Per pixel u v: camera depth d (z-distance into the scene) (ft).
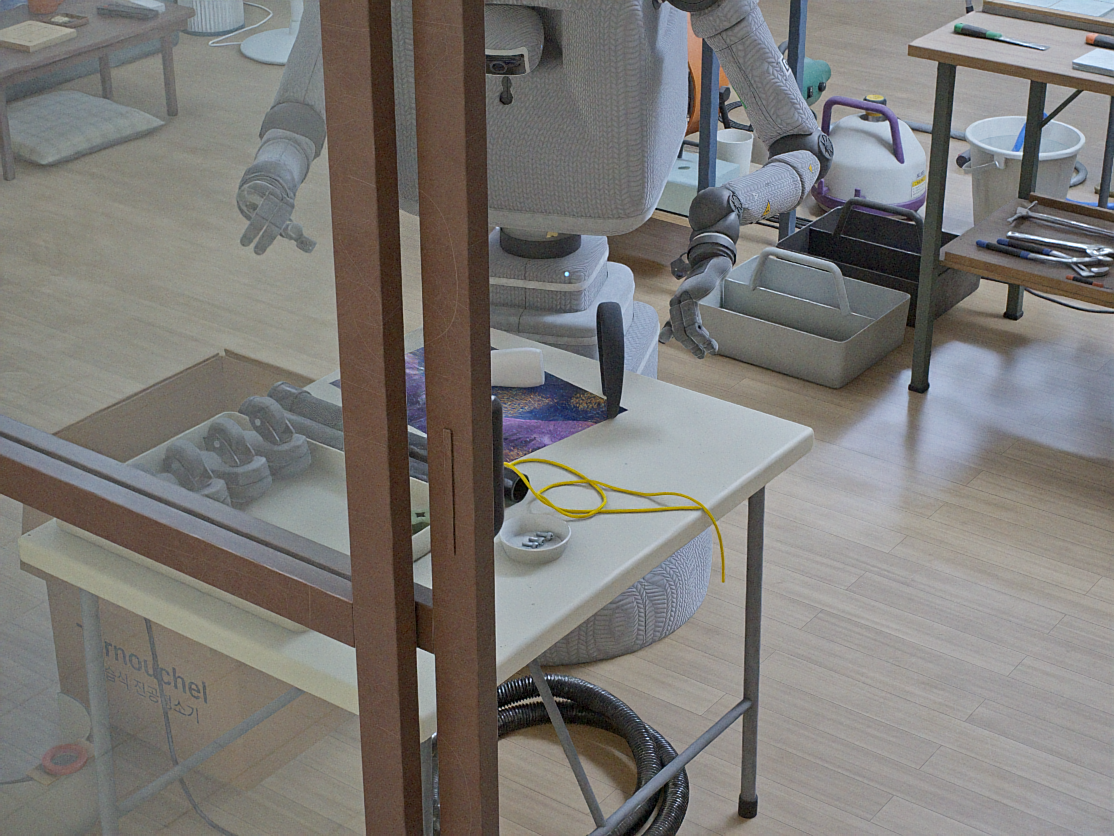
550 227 9.961
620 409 8.859
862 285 14.314
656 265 15.494
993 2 13.049
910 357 14.051
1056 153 15.093
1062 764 9.963
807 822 9.570
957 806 9.674
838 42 20.588
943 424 13.162
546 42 9.734
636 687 10.549
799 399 13.483
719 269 8.765
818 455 12.791
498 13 9.393
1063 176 15.297
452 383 5.494
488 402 5.544
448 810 6.192
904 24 21.147
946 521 12.058
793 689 10.531
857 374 13.753
